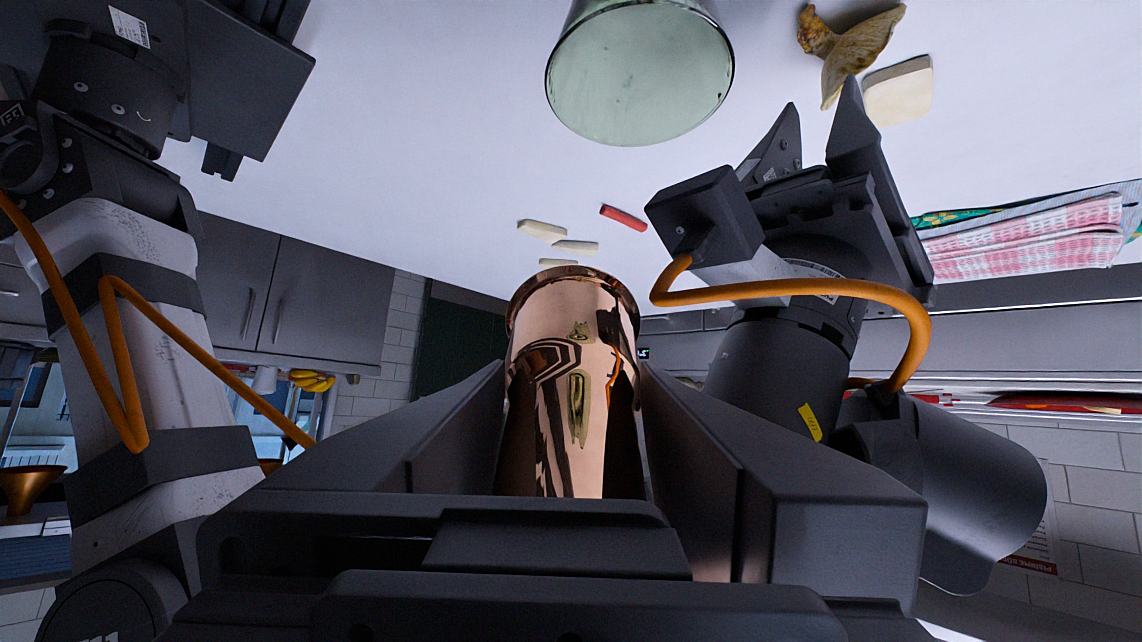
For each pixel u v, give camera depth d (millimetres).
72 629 165
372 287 1766
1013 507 150
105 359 215
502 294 1039
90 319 221
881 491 55
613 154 424
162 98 290
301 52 285
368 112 390
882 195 194
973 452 156
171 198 282
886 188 190
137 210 262
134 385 197
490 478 113
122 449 190
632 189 489
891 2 250
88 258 219
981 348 775
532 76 331
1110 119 326
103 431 206
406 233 685
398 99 370
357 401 2176
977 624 989
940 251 522
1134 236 457
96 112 258
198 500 200
